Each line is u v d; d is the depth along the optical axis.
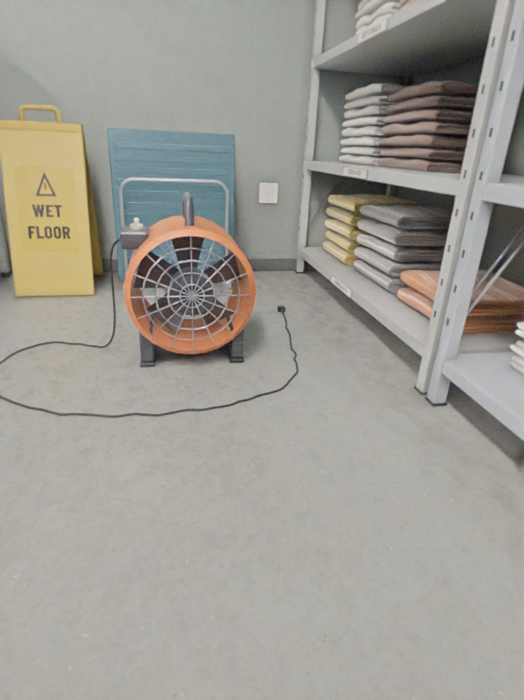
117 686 0.491
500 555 0.673
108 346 1.302
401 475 0.832
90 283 1.707
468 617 0.581
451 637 0.556
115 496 0.753
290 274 2.131
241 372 1.185
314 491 0.783
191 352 1.183
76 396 1.041
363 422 0.989
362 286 1.552
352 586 0.615
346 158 1.841
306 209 2.039
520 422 0.800
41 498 0.742
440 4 0.984
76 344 1.302
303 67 1.849
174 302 1.120
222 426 0.954
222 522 0.710
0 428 0.915
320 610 0.581
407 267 1.463
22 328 1.399
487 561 0.662
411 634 0.557
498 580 0.633
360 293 1.475
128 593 0.592
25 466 0.813
